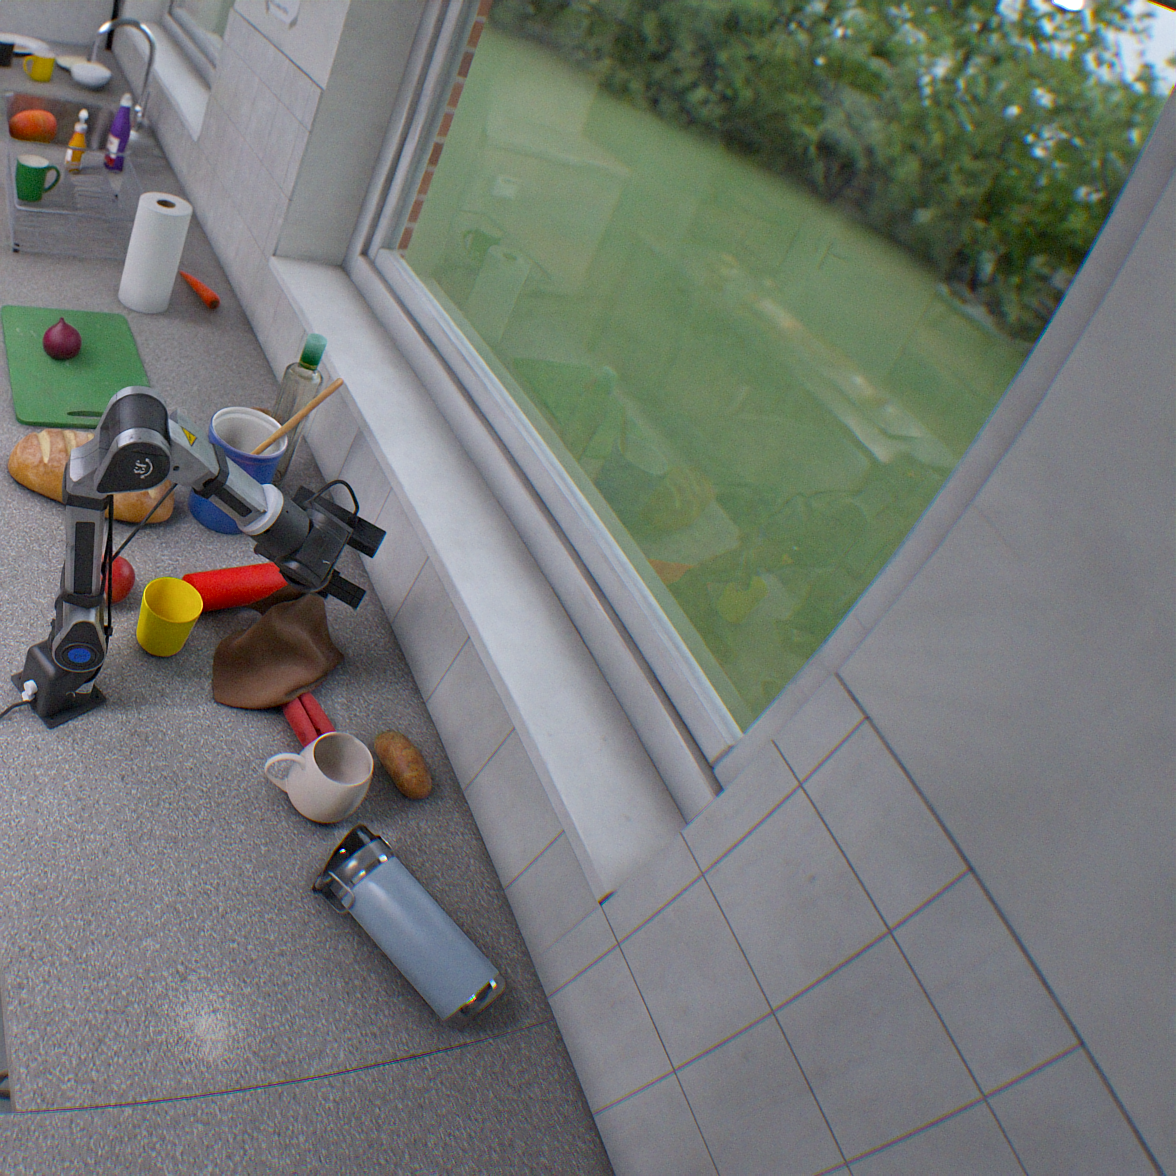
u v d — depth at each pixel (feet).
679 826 2.913
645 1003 2.360
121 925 2.923
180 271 7.128
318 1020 2.704
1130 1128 0.889
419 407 5.080
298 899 3.108
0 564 4.294
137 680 3.878
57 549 4.451
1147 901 1.043
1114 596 1.273
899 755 1.752
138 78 10.773
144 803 3.370
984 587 1.603
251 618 4.305
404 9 5.466
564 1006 2.719
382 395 5.106
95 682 3.828
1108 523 1.310
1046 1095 1.088
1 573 4.247
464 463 4.701
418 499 4.365
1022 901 1.320
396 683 4.103
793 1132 1.676
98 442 3.100
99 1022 2.607
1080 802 1.252
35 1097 2.357
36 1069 2.436
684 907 2.322
